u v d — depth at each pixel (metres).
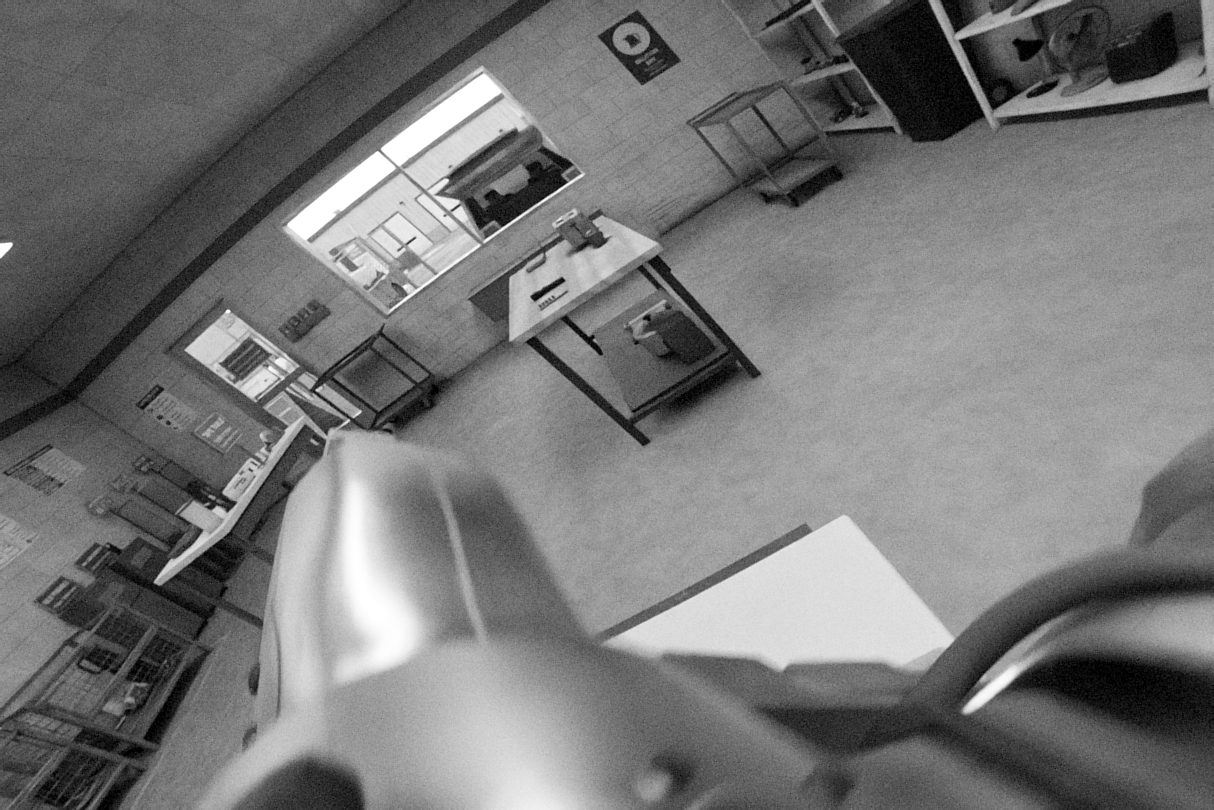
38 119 2.555
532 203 7.811
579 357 4.159
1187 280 1.528
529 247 5.430
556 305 2.363
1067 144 2.494
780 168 4.428
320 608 0.067
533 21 4.391
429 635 0.062
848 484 1.793
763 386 2.507
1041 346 1.703
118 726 3.575
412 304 5.577
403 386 6.007
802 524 1.783
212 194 4.783
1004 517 1.371
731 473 2.187
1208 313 1.409
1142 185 1.957
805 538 0.586
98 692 3.912
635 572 2.072
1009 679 0.066
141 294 5.144
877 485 1.717
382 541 0.076
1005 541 1.321
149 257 4.980
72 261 4.266
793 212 3.946
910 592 0.468
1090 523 1.215
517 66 4.572
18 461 4.648
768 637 0.519
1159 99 2.324
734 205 4.923
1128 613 0.059
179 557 2.762
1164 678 0.063
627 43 4.561
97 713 3.178
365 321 5.603
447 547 0.079
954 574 1.343
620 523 2.356
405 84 4.538
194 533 2.831
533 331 2.340
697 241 4.700
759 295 3.224
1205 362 1.315
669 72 4.725
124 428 5.832
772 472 2.054
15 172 2.779
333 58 4.317
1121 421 1.347
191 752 2.982
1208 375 1.286
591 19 4.430
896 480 1.686
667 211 5.393
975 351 1.876
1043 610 0.067
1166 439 1.239
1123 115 2.396
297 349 5.656
